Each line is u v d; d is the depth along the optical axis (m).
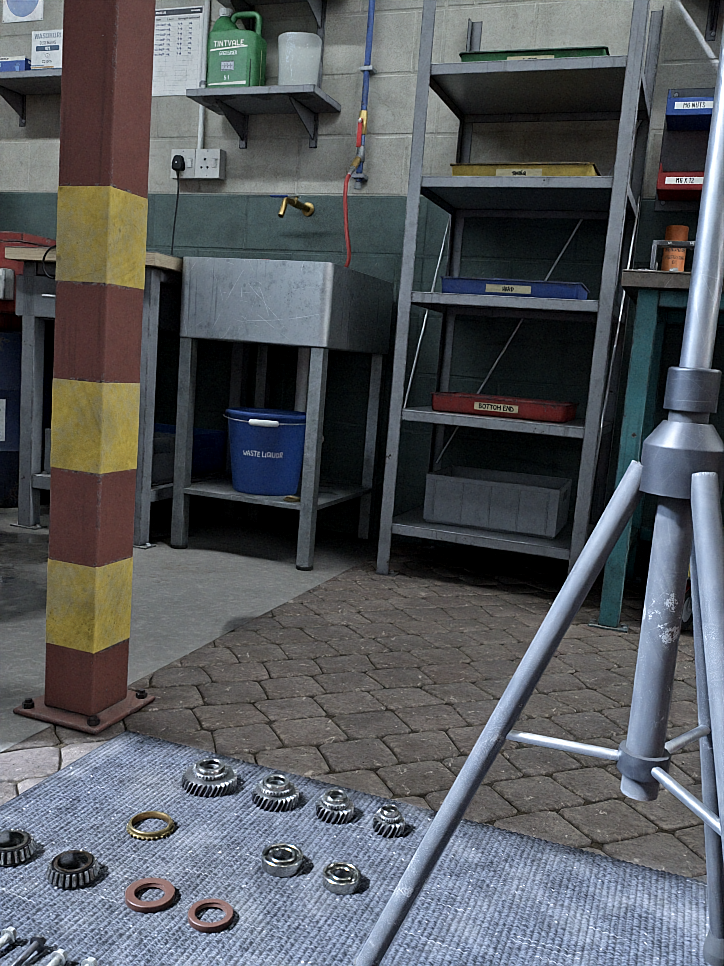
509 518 2.570
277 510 3.291
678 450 0.702
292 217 3.142
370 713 1.593
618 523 0.744
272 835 1.153
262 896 1.023
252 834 1.152
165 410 3.419
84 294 1.371
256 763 1.373
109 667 1.486
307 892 1.037
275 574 2.531
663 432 0.717
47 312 2.751
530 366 2.895
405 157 2.974
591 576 0.757
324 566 2.674
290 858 1.077
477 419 2.475
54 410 1.415
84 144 1.342
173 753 1.362
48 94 3.457
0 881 1.012
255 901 1.014
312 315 2.495
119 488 1.449
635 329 2.142
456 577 2.669
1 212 3.601
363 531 3.073
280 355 3.217
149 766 1.315
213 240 3.266
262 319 2.553
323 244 3.111
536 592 2.565
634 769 0.754
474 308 2.924
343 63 3.014
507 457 2.956
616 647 2.100
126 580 1.500
